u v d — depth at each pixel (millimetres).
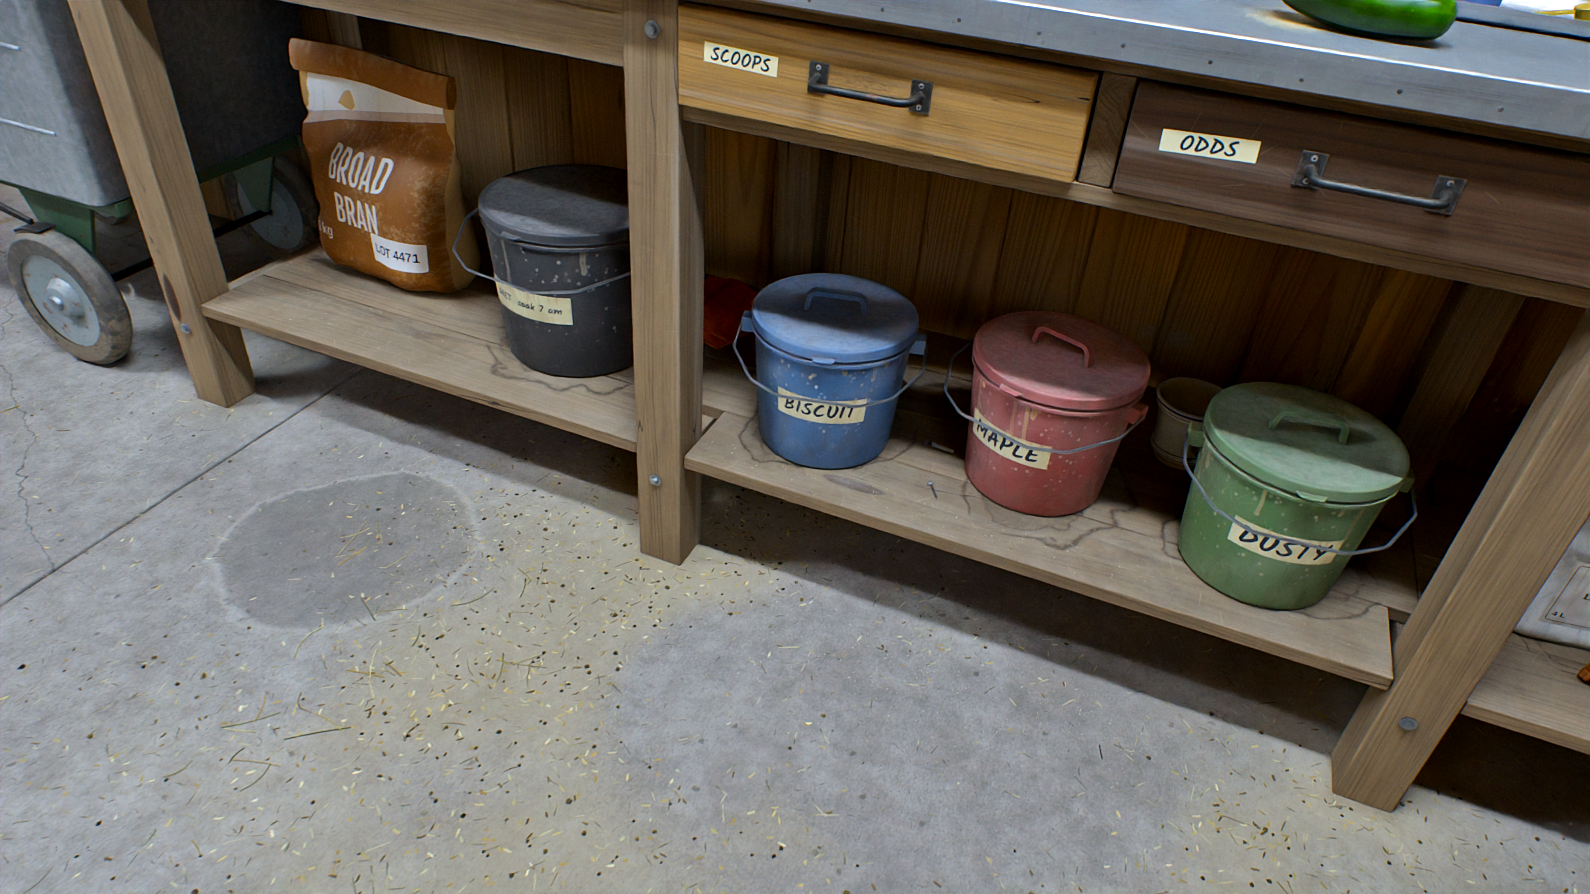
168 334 1987
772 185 1794
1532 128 814
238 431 1748
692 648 1410
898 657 1420
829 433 1377
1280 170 924
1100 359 1319
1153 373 1694
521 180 1568
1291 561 1189
